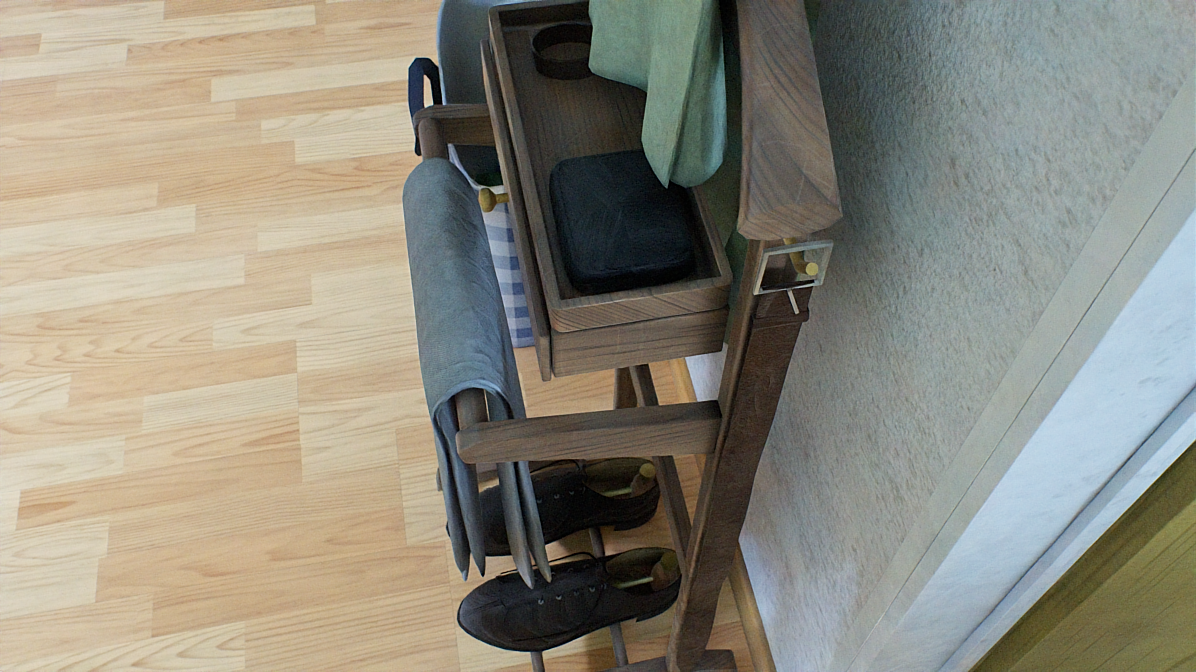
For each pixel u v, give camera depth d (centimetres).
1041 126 56.2
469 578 147.6
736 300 79.0
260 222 184.5
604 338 73.2
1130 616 93.7
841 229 87.7
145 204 186.2
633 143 81.2
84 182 188.8
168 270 177.8
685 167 70.5
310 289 176.3
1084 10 51.1
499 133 83.2
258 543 149.8
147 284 175.9
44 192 187.1
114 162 191.8
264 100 202.4
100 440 158.6
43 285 175.2
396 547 150.0
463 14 162.4
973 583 82.0
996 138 61.0
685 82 64.6
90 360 166.9
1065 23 52.7
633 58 75.8
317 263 179.5
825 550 105.7
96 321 171.3
